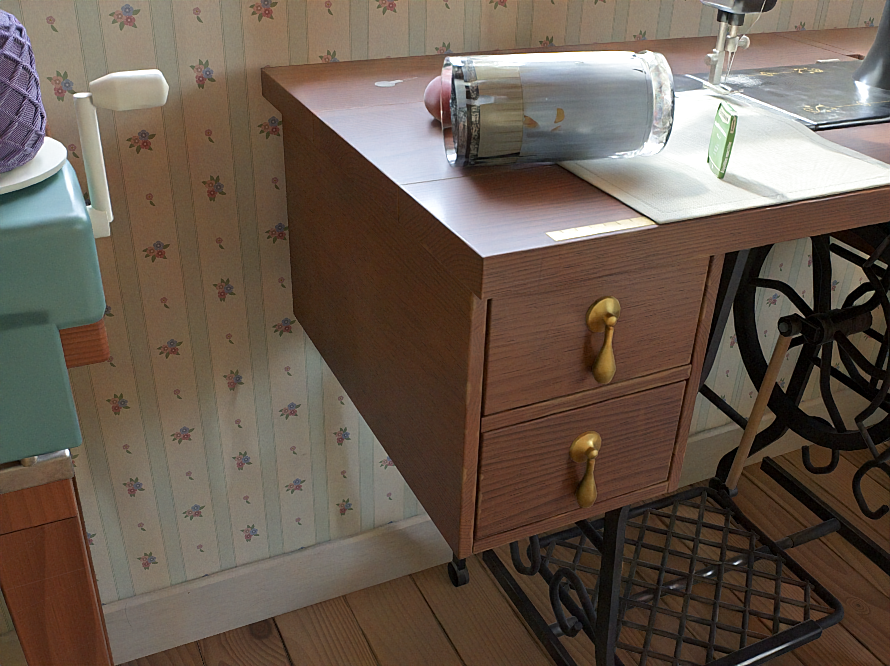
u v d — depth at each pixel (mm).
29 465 499
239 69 897
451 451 629
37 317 441
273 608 1244
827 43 1074
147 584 1148
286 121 853
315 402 1131
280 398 1105
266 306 1037
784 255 1392
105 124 865
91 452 1025
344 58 939
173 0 840
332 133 702
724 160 616
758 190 608
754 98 809
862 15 1230
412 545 1306
